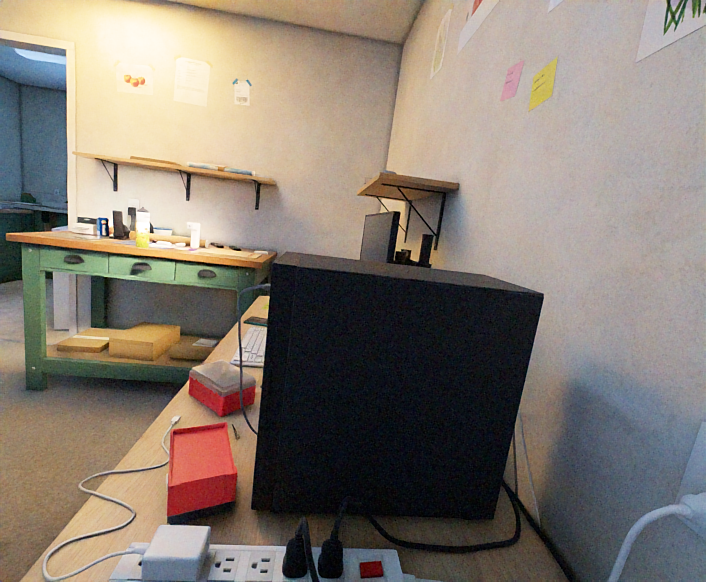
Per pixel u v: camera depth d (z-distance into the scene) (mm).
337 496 487
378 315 444
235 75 2306
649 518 330
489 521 526
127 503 478
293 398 455
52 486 1347
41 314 1894
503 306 457
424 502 501
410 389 467
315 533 468
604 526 461
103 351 2119
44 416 1752
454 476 498
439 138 1346
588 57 589
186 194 2409
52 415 1767
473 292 450
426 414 476
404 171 1889
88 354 2055
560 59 663
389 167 2360
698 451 359
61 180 4682
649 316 432
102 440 1634
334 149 2444
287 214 2496
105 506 469
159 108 2303
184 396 762
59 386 2034
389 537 451
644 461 418
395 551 425
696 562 354
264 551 405
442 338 458
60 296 2790
